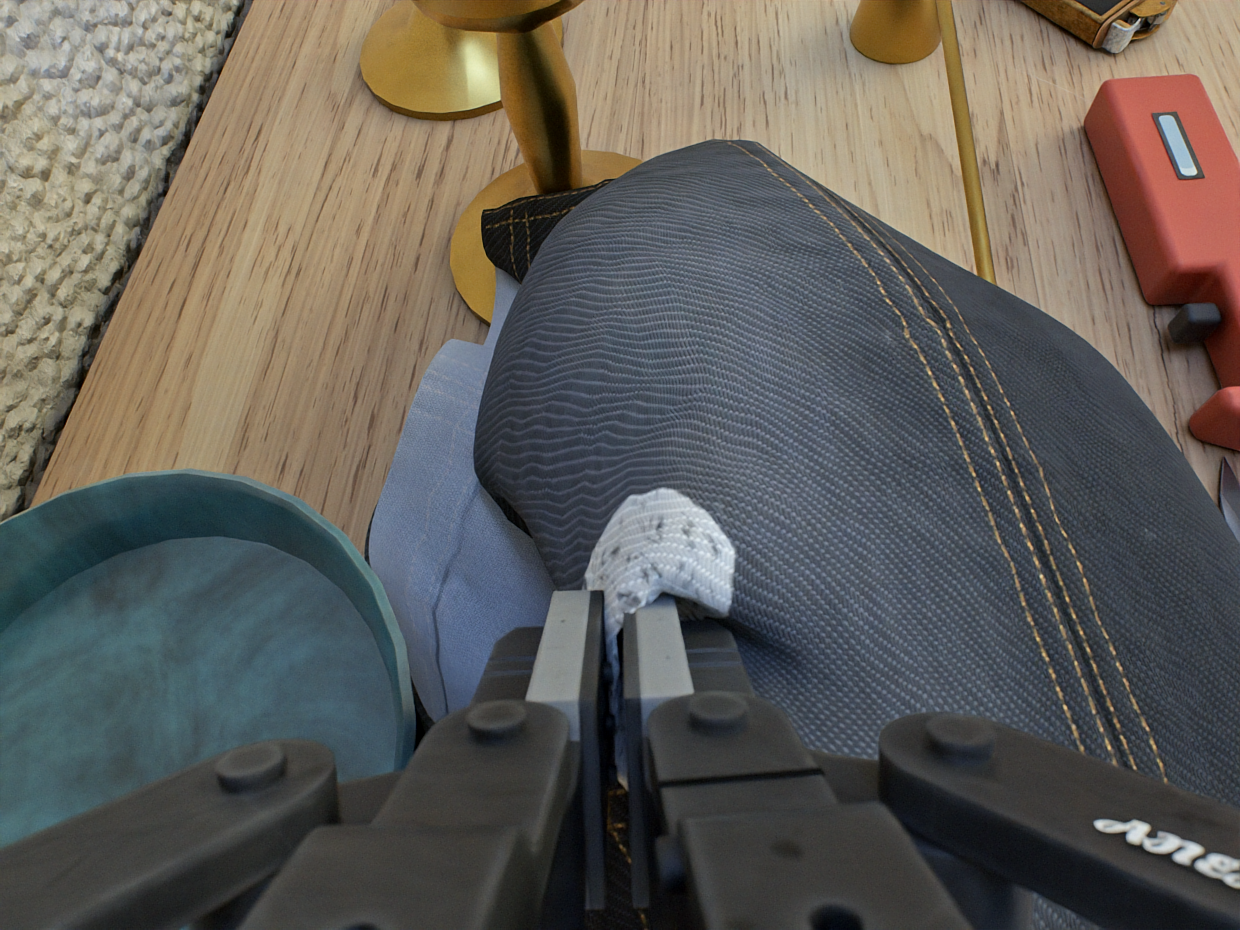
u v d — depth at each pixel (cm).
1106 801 5.4
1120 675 12.3
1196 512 15.2
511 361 15.5
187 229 30.9
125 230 31.5
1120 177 26.5
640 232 16.0
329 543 13.5
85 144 29.4
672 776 6.0
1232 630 13.8
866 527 11.4
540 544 13.9
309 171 31.7
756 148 19.7
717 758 6.2
